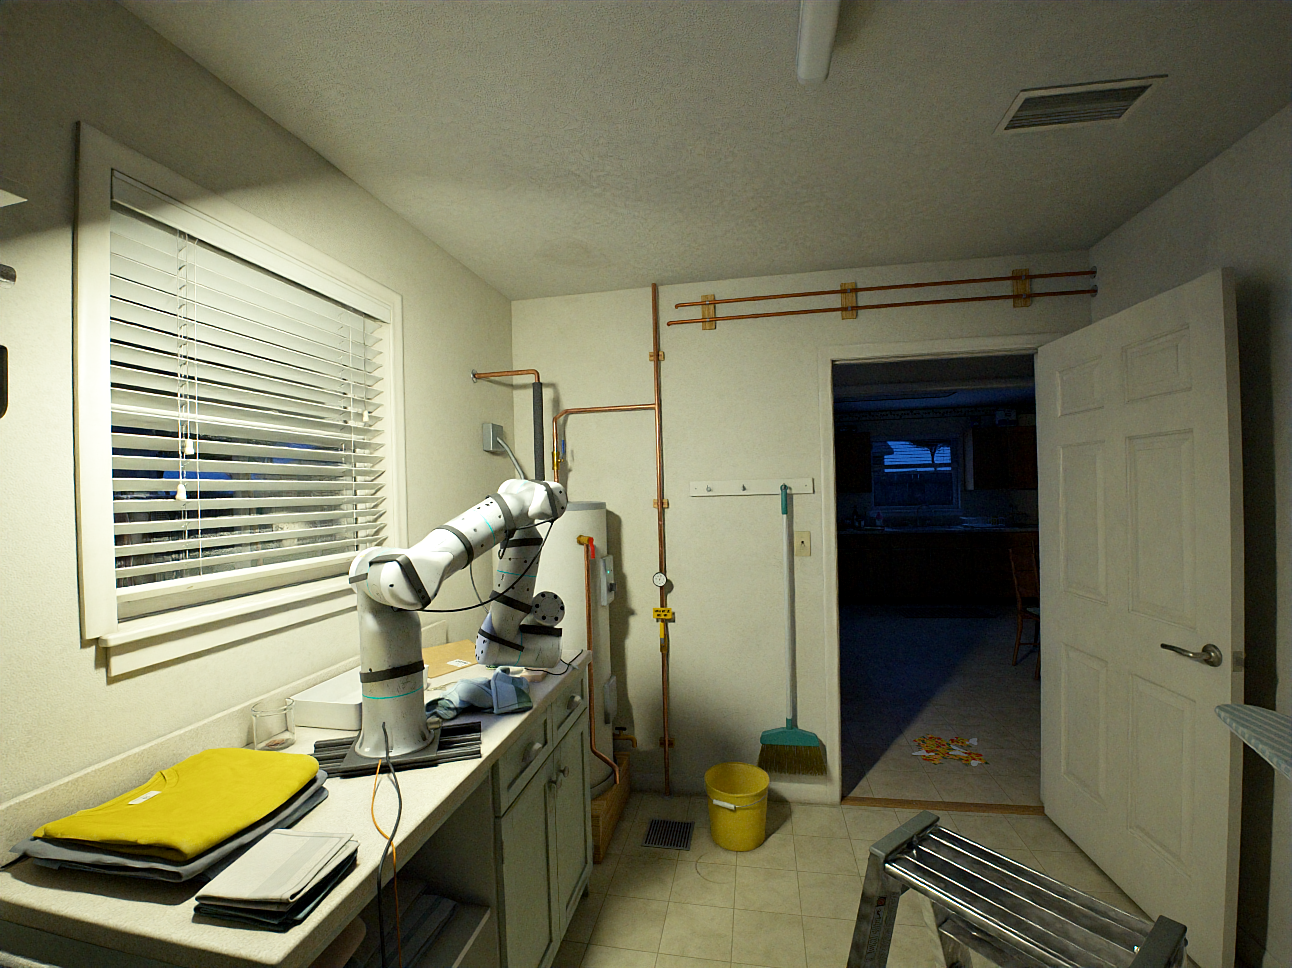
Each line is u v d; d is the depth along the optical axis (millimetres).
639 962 1672
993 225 2073
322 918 718
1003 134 1507
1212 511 1496
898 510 7167
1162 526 1681
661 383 2651
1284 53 1187
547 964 1521
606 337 2701
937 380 3769
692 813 2474
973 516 7011
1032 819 2313
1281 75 1257
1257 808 1521
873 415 7241
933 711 3498
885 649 4876
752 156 1617
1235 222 1556
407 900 1221
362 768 1108
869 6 1096
